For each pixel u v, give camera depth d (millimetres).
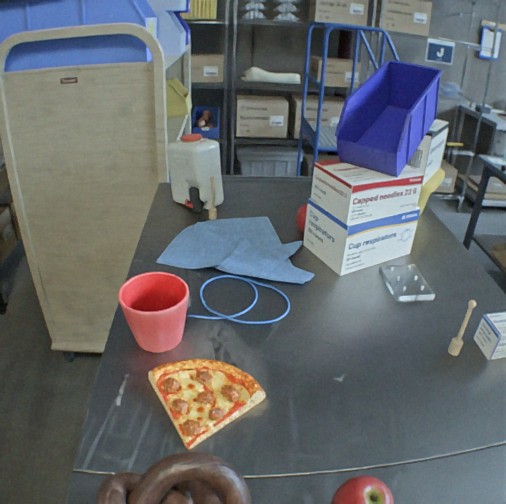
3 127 1311
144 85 1308
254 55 3517
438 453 497
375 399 585
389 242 896
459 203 3675
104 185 1471
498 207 3888
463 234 3335
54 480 1378
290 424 545
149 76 1294
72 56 1267
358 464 488
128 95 1319
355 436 528
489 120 3337
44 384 1805
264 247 948
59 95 1293
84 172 1440
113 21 1225
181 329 655
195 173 1030
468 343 689
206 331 704
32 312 2251
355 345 687
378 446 512
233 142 3253
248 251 914
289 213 1111
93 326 1796
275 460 494
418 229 1065
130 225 1560
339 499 396
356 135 904
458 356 661
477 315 759
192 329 706
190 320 726
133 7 1209
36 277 1631
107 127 1367
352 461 493
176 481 350
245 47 3477
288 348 677
